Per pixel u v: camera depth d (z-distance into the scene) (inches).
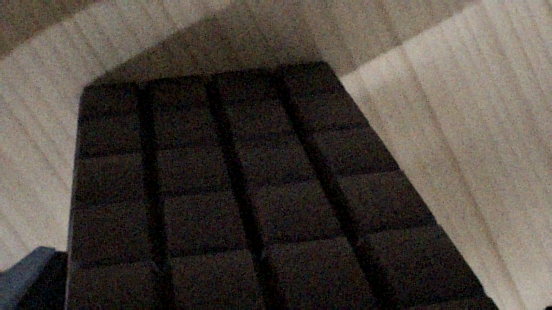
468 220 12.33
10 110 11.01
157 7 10.84
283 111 9.85
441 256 6.94
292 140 9.12
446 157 11.98
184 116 9.89
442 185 12.11
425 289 6.54
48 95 11.01
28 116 11.06
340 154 8.74
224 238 7.40
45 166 11.30
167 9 10.86
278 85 10.93
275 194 8.06
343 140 9.04
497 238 12.48
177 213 7.84
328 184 8.44
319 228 7.45
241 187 8.50
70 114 11.13
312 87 10.46
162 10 10.86
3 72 10.85
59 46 10.84
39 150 11.22
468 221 12.34
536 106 11.92
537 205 12.40
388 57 11.43
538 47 11.65
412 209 7.65
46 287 5.84
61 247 11.68
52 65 10.90
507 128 11.96
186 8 10.89
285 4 11.03
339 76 11.42
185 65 11.12
